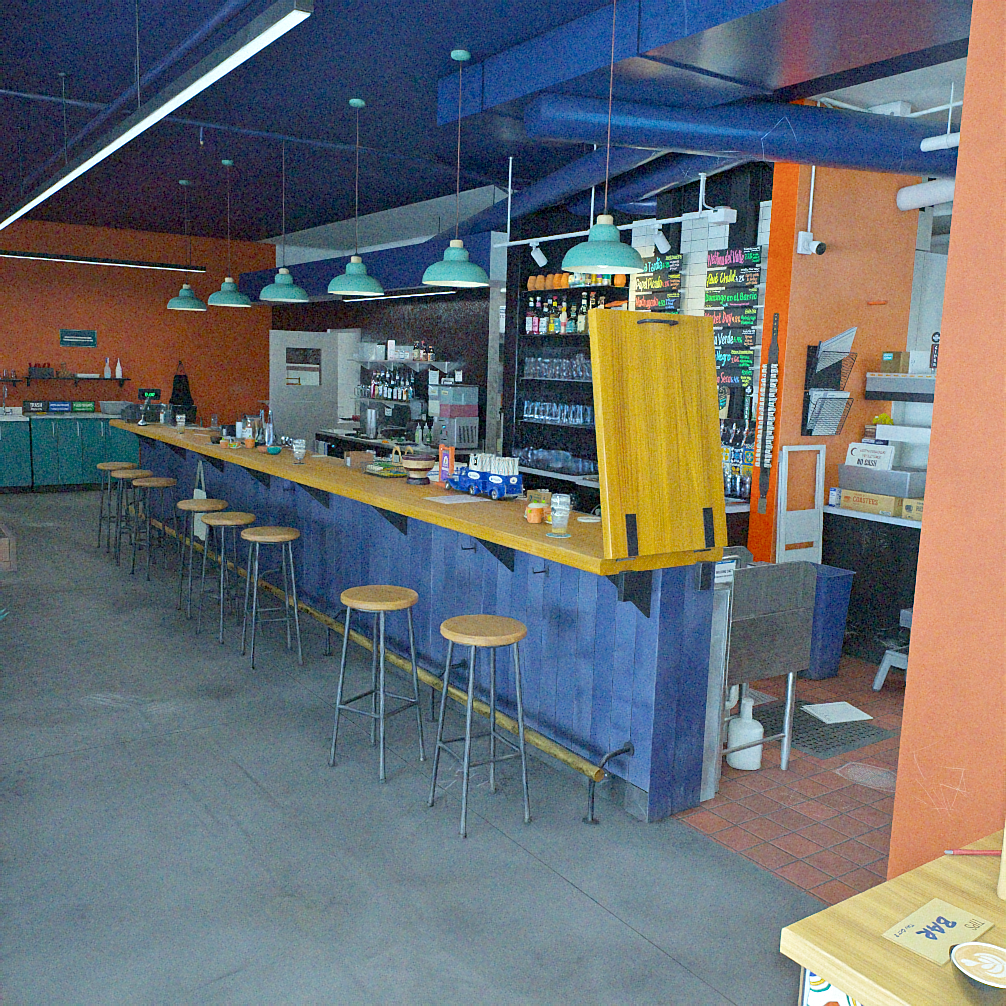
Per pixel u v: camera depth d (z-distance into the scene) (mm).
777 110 5042
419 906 3127
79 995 2644
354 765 4195
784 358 5753
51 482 11833
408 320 10423
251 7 4369
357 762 4227
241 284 13280
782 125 5040
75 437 11913
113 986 2686
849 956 1353
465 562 4748
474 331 9357
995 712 2775
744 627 3943
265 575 7067
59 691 4987
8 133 7098
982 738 2812
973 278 2754
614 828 3698
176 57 4532
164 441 8017
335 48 4910
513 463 4842
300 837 3552
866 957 1352
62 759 4161
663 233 6737
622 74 4358
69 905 3070
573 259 4002
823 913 1459
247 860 3378
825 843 3633
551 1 4182
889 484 5745
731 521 5976
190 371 13152
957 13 3501
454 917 3072
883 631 5807
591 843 3576
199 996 2655
